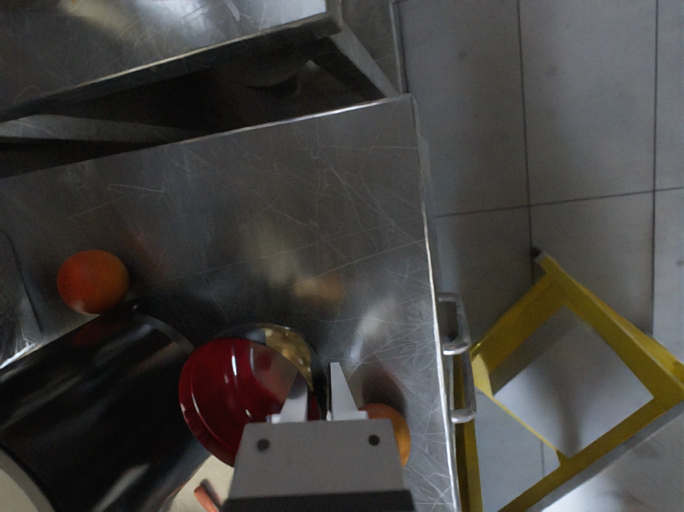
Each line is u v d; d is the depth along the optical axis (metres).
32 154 0.643
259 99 1.007
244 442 0.190
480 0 0.982
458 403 0.861
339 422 0.205
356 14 0.899
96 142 0.688
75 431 0.229
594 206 1.029
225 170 0.312
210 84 1.031
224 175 0.313
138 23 0.300
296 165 0.296
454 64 1.032
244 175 0.309
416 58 1.052
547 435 0.882
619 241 1.034
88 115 0.751
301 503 0.159
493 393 0.899
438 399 0.313
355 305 0.311
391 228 0.289
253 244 0.322
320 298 0.318
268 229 0.315
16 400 0.227
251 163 0.305
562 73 0.975
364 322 0.313
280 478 0.171
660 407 0.436
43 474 0.207
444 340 0.842
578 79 0.970
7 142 0.572
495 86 1.020
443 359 0.320
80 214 0.361
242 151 0.304
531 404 0.874
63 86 0.332
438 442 0.322
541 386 0.858
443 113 1.068
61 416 0.230
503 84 1.014
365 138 0.277
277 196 0.306
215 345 0.300
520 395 0.876
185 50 0.296
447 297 0.550
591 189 1.021
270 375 0.322
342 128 0.280
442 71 1.044
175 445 0.280
